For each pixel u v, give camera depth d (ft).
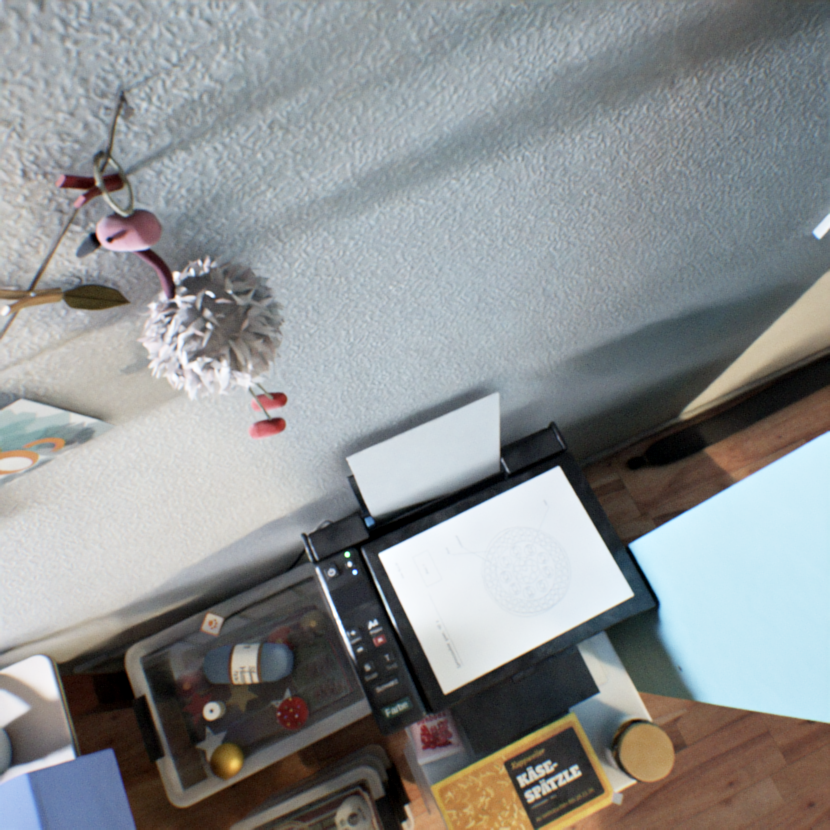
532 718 3.531
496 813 3.391
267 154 1.290
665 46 1.507
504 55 1.325
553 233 2.057
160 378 1.833
